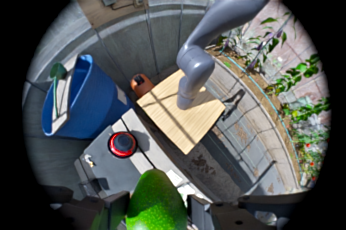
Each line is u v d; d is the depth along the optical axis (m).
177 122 0.449
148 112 0.456
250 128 1.149
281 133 0.782
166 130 0.433
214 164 0.973
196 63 0.165
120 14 0.323
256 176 0.899
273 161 0.971
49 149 0.193
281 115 0.888
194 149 1.025
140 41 0.730
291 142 0.733
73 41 0.261
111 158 0.313
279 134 0.737
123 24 0.455
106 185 0.265
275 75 1.273
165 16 0.605
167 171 0.320
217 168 0.957
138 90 0.892
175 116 0.458
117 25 0.429
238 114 1.208
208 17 0.102
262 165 0.955
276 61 1.163
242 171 0.937
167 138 1.049
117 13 0.302
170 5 0.500
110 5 0.221
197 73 0.181
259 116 0.961
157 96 0.487
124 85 1.109
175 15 0.643
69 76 0.233
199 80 0.211
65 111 0.180
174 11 0.588
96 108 0.347
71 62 0.270
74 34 0.230
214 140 1.069
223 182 0.893
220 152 1.022
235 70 1.040
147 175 0.070
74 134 0.281
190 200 0.051
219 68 1.099
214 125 1.129
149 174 0.072
